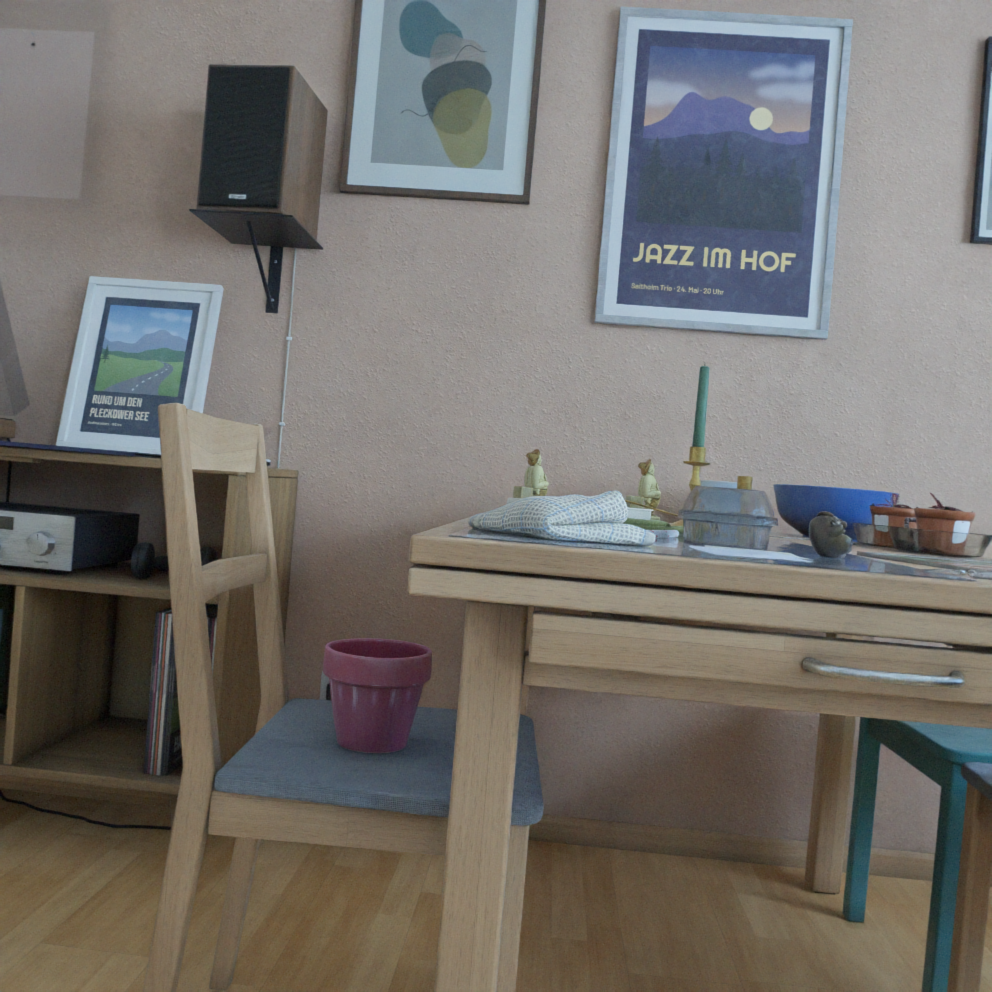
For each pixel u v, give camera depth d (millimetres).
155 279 2097
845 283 1998
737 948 1607
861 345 1996
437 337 2056
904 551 1421
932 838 1988
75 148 2109
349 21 2067
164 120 2095
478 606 857
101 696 2031
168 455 1007
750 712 2013
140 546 1792
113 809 2003
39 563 1744
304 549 2076
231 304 2086
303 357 2075
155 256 2097
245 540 1732
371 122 2052
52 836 1833
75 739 1882
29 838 1814
